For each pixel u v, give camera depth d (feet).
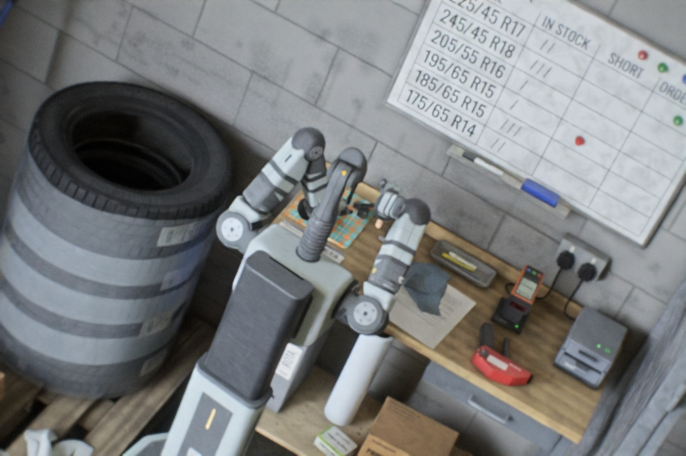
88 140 15.290
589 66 13.710
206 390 13.145
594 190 14.306
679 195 14.011
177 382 16.150
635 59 13.492
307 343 12.904
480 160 14.494
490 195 14.846
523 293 14.210
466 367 13.943
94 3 15.639
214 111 15.691
